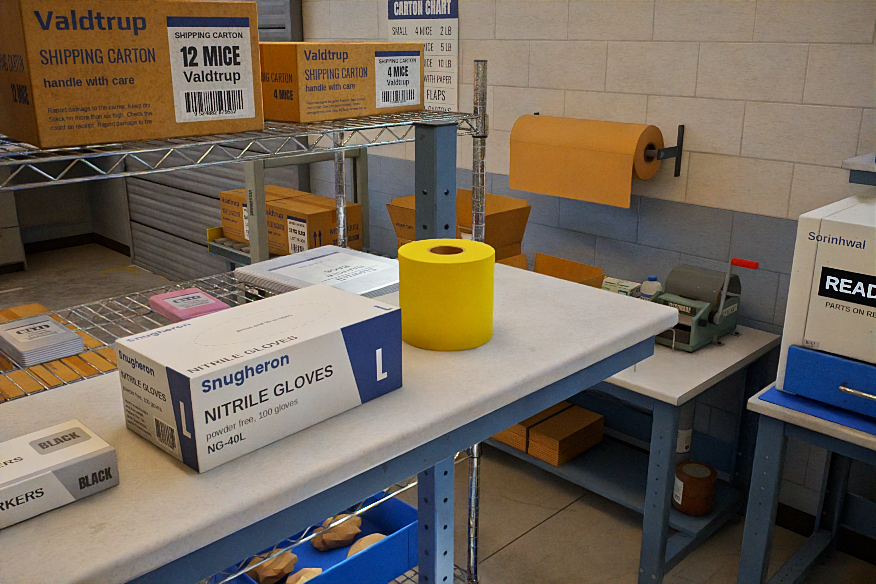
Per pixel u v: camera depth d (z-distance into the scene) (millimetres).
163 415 677
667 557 2786
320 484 669
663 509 2640
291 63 1333
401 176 4319
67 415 757
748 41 2863
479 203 1567
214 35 1166
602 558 2984
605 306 1069
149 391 685
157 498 622
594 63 3330
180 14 1128
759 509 2346
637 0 3132
